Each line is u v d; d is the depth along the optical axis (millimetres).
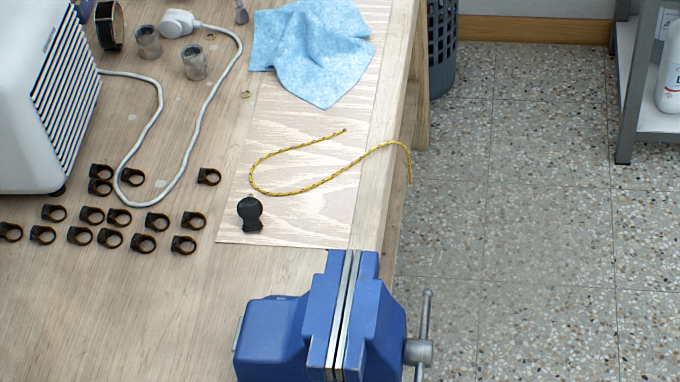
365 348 941
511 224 2312
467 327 2123
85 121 1282
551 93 2610
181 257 1171
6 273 1165
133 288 1142
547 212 2332
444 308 2159
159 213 1206
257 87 1369
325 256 1162
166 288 1140
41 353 1087
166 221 1210
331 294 972
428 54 2479
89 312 1122
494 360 2065
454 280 2209
